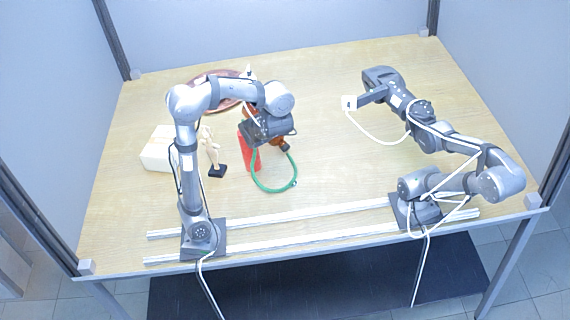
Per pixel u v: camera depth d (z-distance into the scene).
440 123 0.970
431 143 0.953
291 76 1.782
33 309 2.041
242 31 1.844
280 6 1.779
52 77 1.262
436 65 1.732
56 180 1.214
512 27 1.245
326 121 1.558
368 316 1.858
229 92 0.930
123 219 1.338
